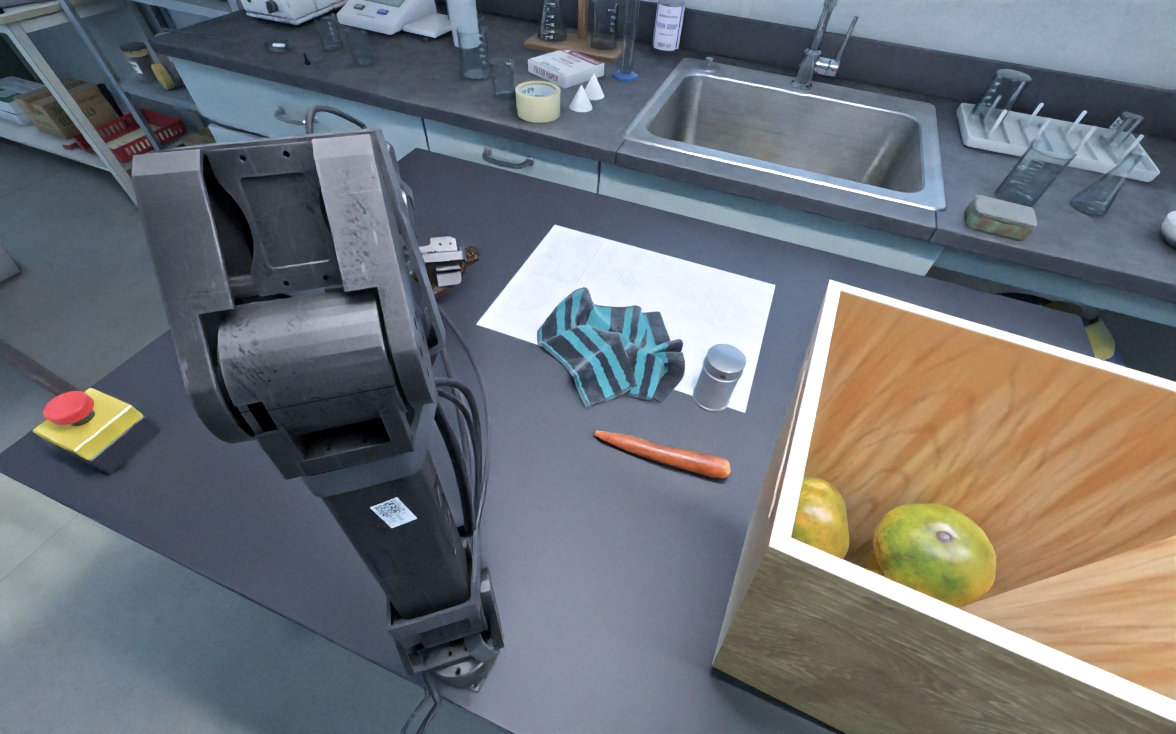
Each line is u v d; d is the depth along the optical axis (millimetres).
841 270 875
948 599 356
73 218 2184
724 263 873
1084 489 341
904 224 874
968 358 315
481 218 927
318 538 534
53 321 1792
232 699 1101
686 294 815
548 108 1029
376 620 485
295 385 190
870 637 240
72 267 1981
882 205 897
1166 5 1011
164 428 611
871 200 906
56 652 1143
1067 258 817
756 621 301
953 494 391
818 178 941
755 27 1277
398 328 198
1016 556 405
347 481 236
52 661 1132
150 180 178
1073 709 204
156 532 530
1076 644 361
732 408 670
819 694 374
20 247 2044
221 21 1353
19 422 1522
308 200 206
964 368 320
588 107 1092
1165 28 1033
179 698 1098
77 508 543
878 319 323
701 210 1038
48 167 2435
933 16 1154
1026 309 830
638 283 827
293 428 203
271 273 210
